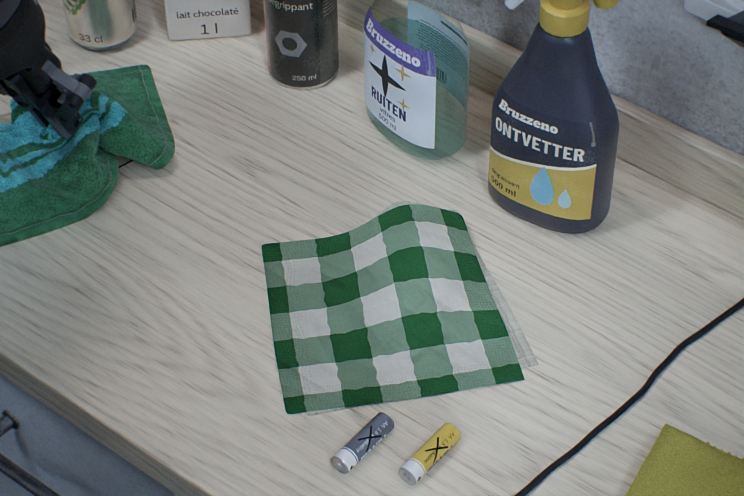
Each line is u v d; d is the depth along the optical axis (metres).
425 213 1.288
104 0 1.418
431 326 1.230
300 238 1.305
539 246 1.298
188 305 1.258
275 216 1.322
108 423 1.182
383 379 1.205
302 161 1.365
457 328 1.233
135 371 1.214
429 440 1.153
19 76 1.230
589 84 1.217
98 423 1.188
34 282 1.275
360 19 1.468
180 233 1.310
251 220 1.319
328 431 1.176
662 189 1.340
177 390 1.202
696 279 1.273
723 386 1.201
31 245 1.302
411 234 1.264
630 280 1.273
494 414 1.185
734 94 1.267
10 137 1.307
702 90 1.285
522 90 1.238
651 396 1.196
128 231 1.311
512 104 1.248
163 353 1.226
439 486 1.143
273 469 1.154
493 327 1.238
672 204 1.328
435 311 1.236
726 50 1.247
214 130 1.391
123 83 1.424
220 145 1.379
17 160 1.310
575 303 1.257
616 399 1.194
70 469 1.317
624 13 1.290
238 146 1.378
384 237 1.272
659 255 1.290
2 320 1.249
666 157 1.329
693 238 1.303
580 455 1.160
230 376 1.210
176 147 1.377
